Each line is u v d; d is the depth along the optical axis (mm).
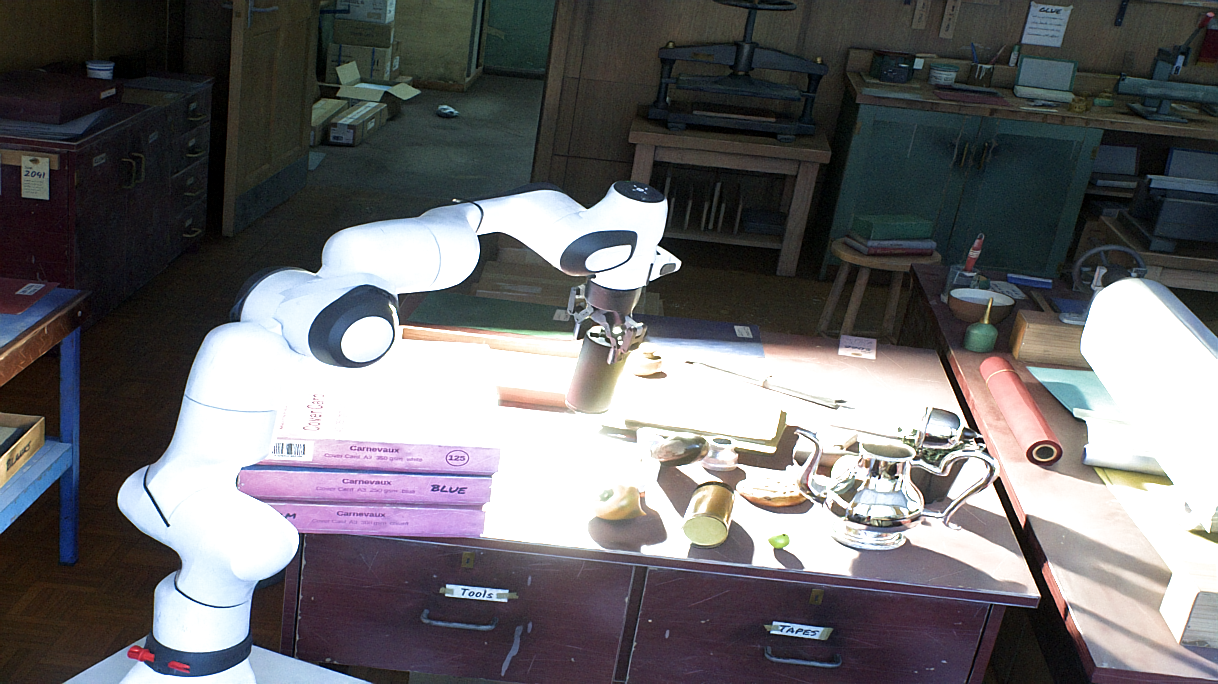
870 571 2241
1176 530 2441
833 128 6597
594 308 2292
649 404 2724
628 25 6456
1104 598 2193
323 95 8882
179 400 4344
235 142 5784
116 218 4707
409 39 9389
